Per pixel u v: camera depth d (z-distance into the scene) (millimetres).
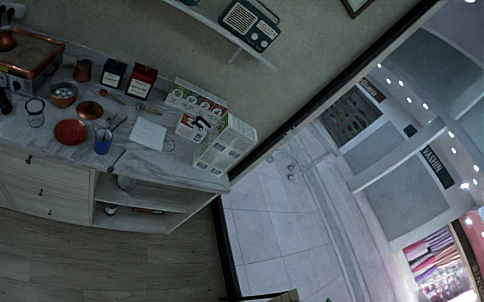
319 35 818
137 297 889
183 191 1097
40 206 603
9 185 430
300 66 965
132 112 672
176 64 810
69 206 658
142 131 643
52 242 725
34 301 451
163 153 666
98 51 622
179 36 703
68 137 429
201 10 606
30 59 342
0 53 243
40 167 426
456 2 706
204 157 692
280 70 966
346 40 855
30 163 369
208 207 1754
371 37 845
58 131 405
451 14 874
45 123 389
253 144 659
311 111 1228
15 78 296
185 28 681
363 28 795
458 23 869
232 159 710
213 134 668
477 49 835
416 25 762
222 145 654
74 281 694
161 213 1240
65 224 846
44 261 627
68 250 775
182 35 703
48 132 387
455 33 1006
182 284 1139
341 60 965
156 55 744
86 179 540
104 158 491
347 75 1000
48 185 506
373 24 773
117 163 515
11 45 279
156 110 773
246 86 1011
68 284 657
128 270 967
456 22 886
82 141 462
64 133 424
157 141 667
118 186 814
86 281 745
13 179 416
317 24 766
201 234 1521
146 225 1141
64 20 454
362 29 800
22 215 652
